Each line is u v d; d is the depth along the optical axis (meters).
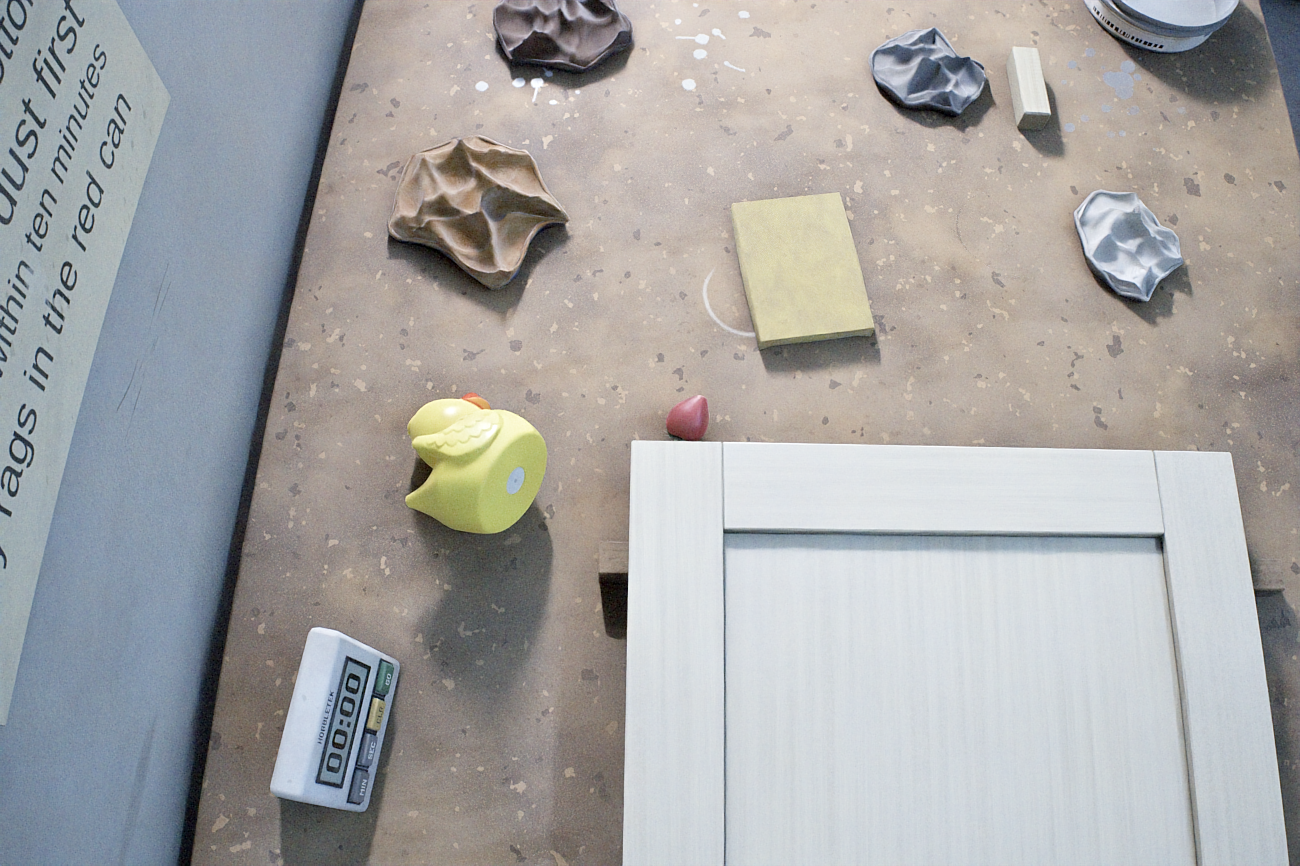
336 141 0.711
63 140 0.403
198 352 0.560
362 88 0.726
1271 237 0.686
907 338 0.658
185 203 0.528
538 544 0.612
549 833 0.557
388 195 0.695
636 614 0.560
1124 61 0.737
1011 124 0.716
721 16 0.748
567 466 0.629
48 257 0.402
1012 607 0.566
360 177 0.700
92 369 0.450
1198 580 0.564
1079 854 0.521
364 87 0.727
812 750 0.541
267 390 0.669
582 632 0.595
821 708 0.548
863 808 0.531
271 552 0.611
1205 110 0.723
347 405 0.643
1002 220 0.688
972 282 0.672
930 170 0.701
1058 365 0.651
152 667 0.525
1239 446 0.633
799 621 0.564
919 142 0.709
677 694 0.545
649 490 0.584
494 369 0.650
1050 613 0.565
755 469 0.588
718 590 0.564
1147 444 0.633
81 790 0.455
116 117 0.443
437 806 0.562
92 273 0.437
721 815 0.524
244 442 0.636
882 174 0.700
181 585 0.557
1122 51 0.741
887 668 0.555
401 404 0.643
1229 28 0.752
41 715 0.420
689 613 0.560
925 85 0.716
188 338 0.546
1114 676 0.553
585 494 0.623
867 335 0.656
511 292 0.669
